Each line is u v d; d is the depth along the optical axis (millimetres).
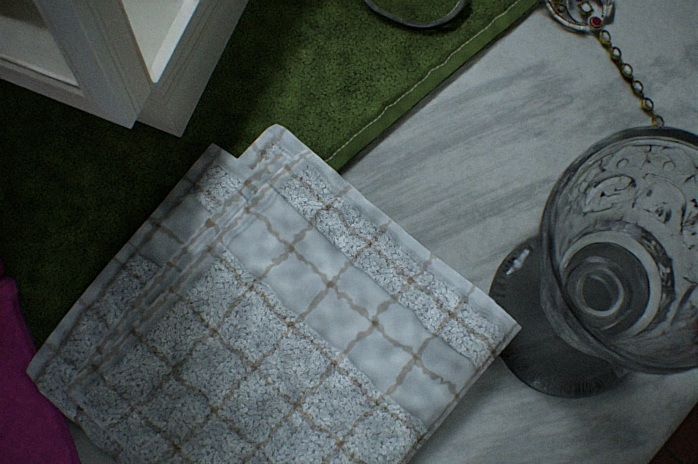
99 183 473
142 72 388
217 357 438
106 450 438
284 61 491
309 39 495
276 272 449
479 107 490
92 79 360
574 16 505
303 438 429
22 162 476
